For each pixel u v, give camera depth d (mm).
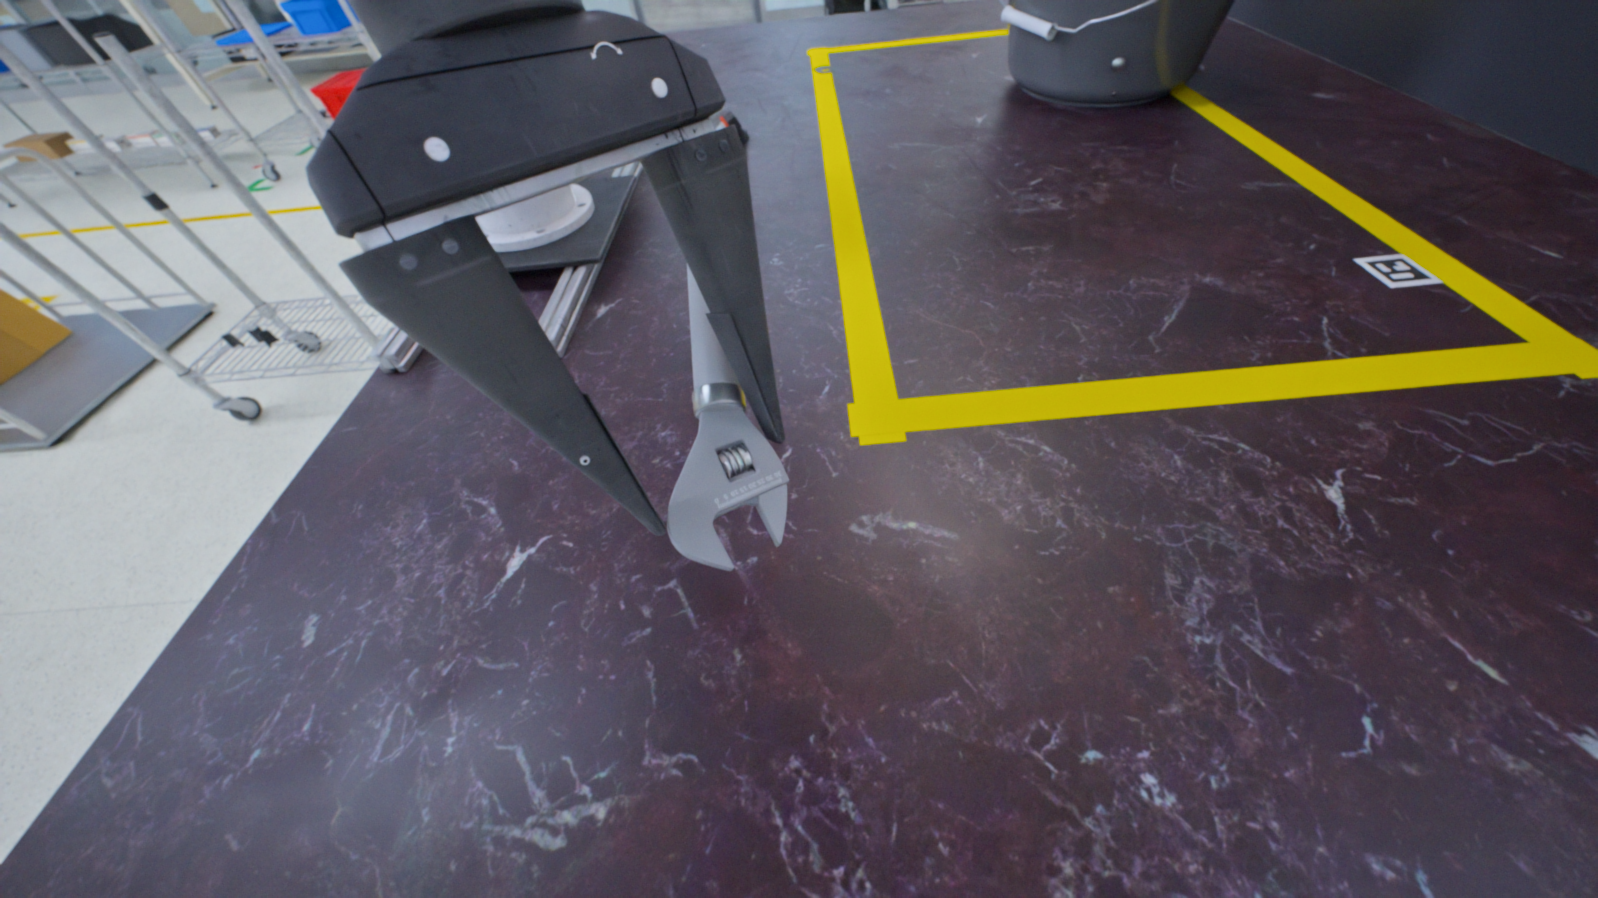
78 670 1130
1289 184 537
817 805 228
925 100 772
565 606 297
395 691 273
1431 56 628
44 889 229
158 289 2210
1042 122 687
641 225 586
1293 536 291
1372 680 242
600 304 491
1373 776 220
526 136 160
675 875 216
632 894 213
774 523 246
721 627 282
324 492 366
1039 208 544
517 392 178
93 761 262
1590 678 236
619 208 558
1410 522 291
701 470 244
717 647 275
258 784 250
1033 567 291
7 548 1363
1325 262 448
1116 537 298
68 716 1067
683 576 303
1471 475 307
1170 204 529
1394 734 228
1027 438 350
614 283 513
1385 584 270
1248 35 852
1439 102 623
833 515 322
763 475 251
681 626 284
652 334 455
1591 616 253
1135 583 280
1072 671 255
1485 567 272
